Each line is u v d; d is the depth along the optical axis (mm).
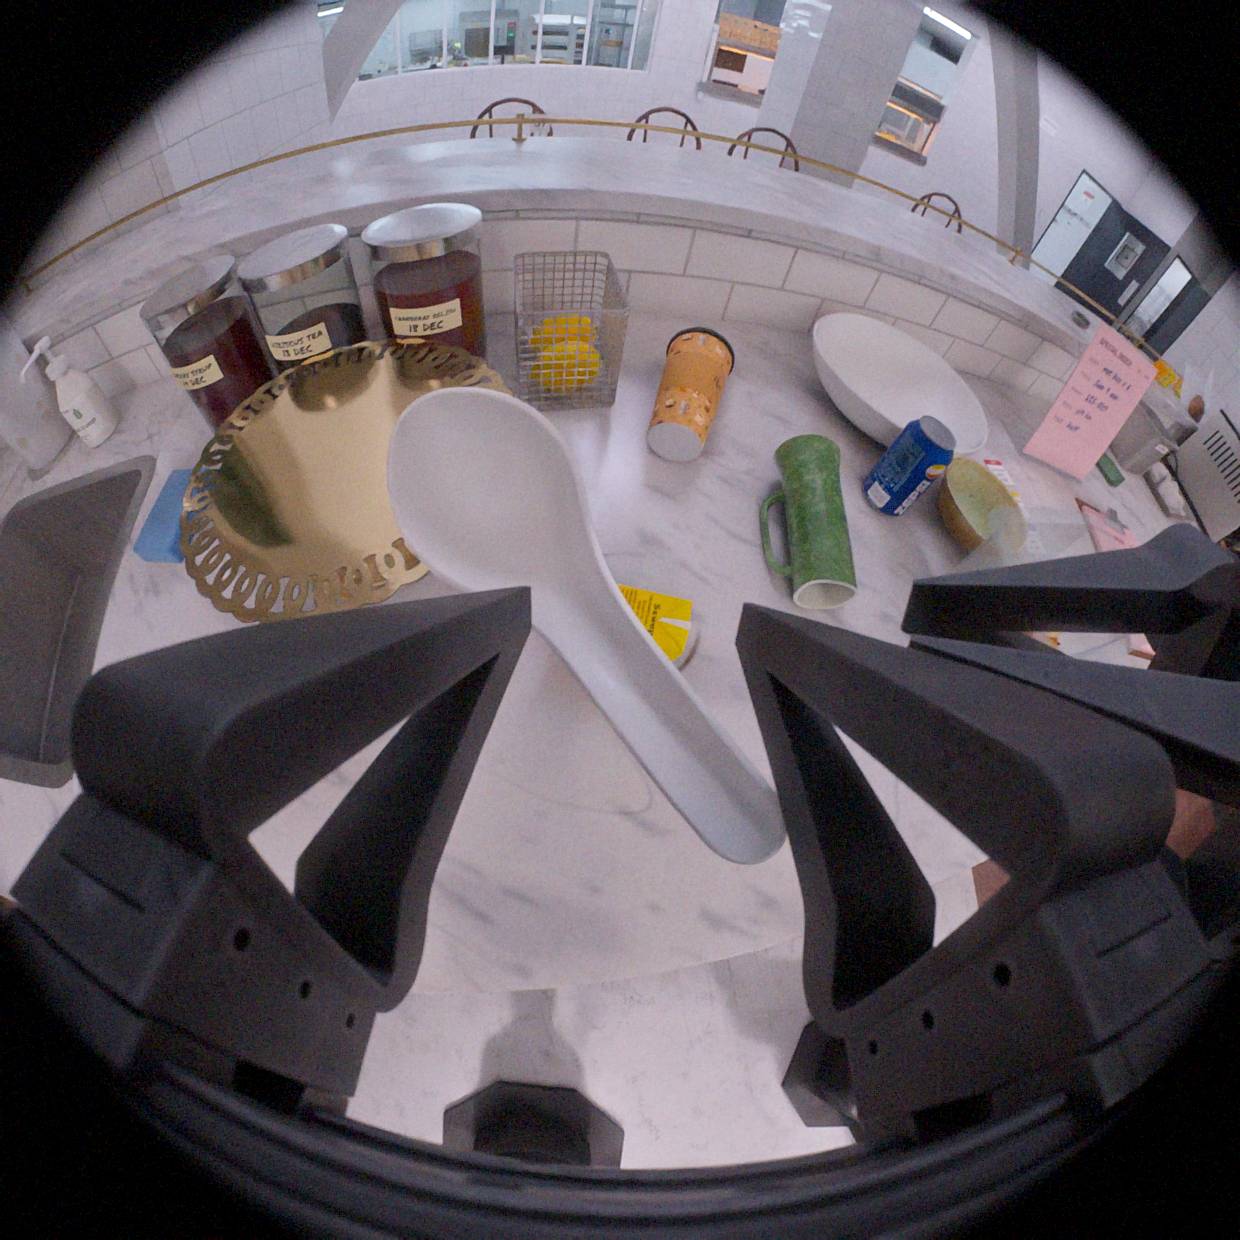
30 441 328
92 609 504
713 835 77
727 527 468
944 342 671
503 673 85
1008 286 597
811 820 62
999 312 592
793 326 654
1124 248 2718
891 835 60
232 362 357
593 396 523
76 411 346
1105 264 3028
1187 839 1336
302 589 269
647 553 443
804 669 68
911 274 549
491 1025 392
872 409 476
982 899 1181
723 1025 419
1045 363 687
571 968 293
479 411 110
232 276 300
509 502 118
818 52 1108
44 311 291
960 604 73
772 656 80
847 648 60
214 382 356
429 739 68
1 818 203
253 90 460
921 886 53
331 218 376
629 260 534
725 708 392
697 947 310
